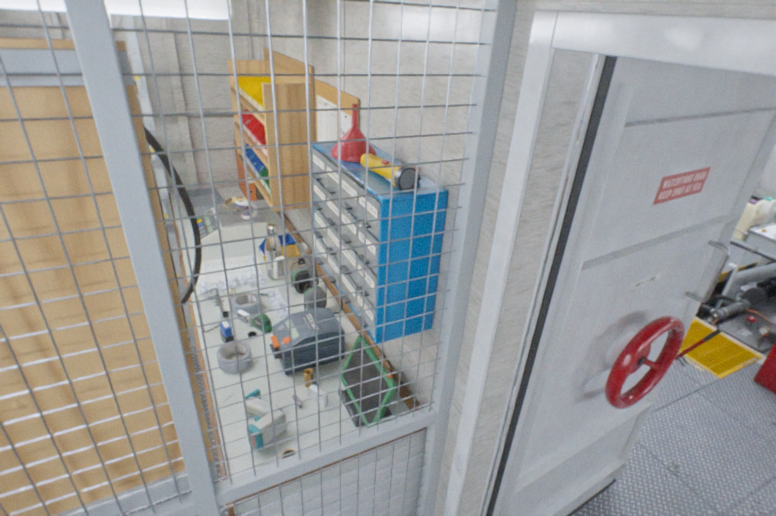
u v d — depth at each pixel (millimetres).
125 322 742
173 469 932
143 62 2457
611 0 590
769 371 2823
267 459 1210
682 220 1283
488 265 916
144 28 543
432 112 1020
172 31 560
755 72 457
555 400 1368
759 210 3295
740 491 2205
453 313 1020
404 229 1003
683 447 2418
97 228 624
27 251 631
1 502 789
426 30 984
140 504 910
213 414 1309
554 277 1039
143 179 604
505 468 1382
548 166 795
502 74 787
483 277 957
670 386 2827
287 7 1836
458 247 950
